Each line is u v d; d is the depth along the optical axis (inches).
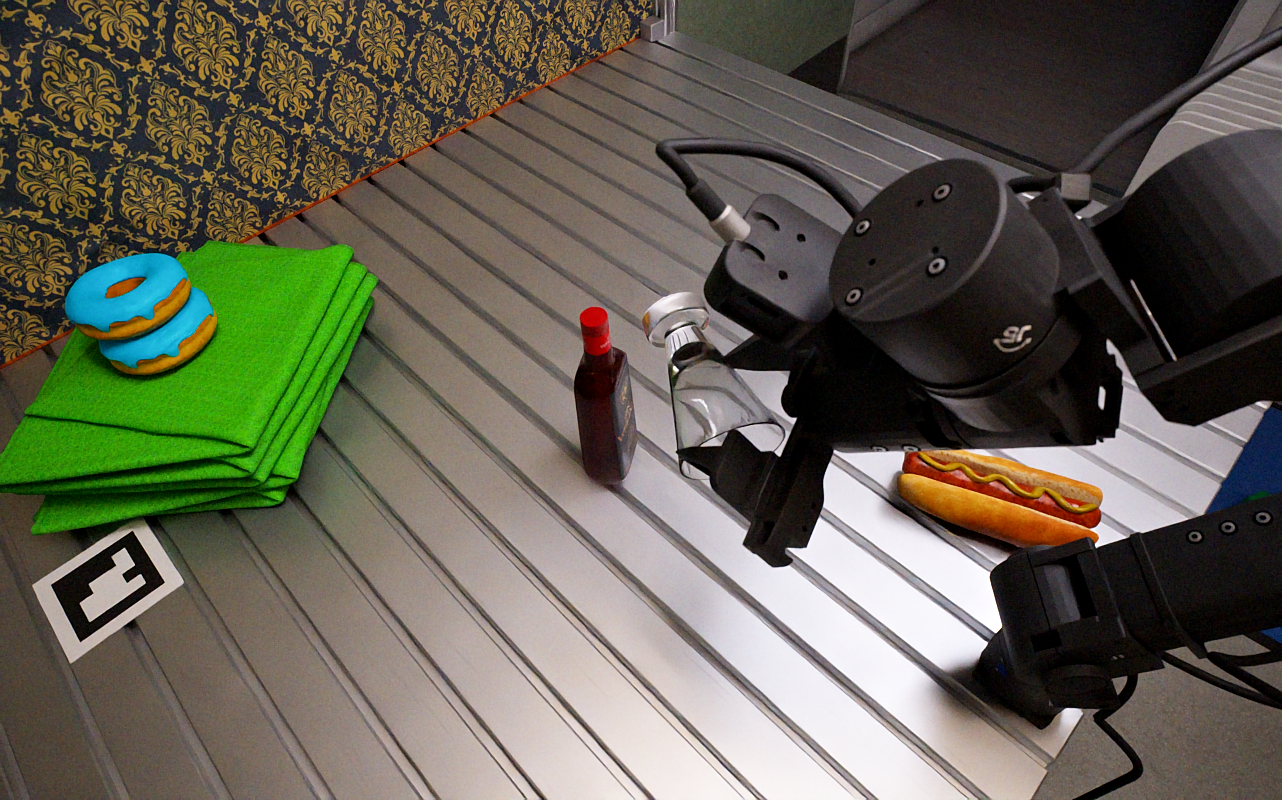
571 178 36.61
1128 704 47.41
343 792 19.39
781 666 20.91
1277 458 58.24
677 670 21.01
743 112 39.70
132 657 22.06
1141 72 96.91
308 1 31.10
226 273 28.78
